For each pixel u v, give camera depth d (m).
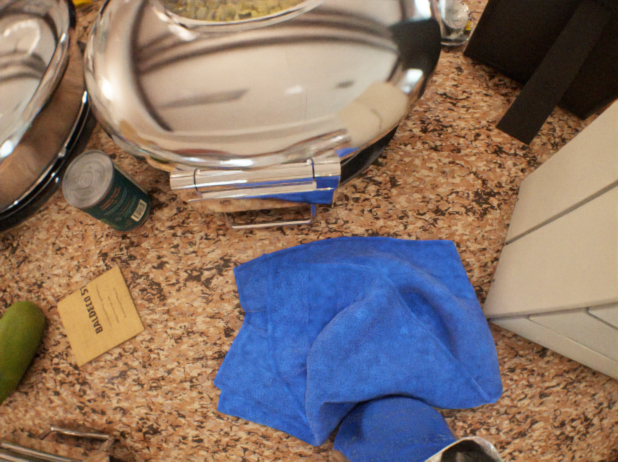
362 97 0.291
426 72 0.320
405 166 0.447
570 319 0.248
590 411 0.359
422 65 0.314
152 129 0.289
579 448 0.347
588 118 0.470
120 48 0.289
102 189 0.339
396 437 0.236
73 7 0.383
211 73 0.273
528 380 0.375
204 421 0.370
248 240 0.424
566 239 0.273
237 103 0.276
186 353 0.390
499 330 0.392
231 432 0.366
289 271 0.384
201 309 0.403
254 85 0.274
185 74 0.275
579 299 0.221
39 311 0.380
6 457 0.234
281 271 0.385
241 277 0.405
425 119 0.465
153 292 0.409
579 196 0.275
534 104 0.404
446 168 0.446
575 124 0.467
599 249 0.219
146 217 0.429
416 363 0.354
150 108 0.284
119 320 0.396
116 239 0.426
